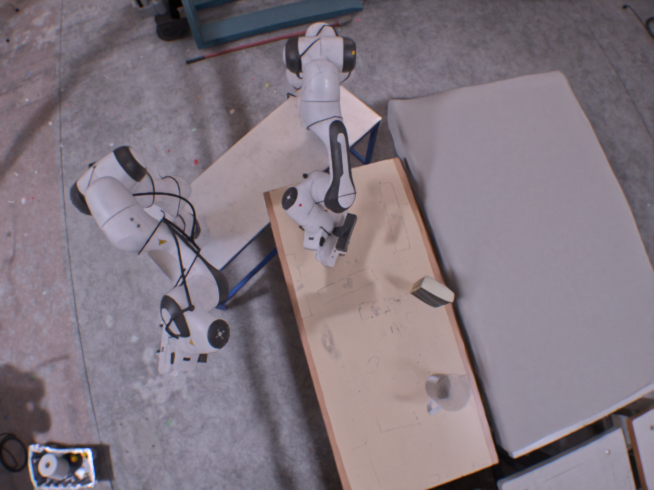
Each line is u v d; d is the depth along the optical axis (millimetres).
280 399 2027
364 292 1399
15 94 2516
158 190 1183
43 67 2566
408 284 1405
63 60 2574
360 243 1442
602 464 1231
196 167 2344
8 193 2325
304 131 1728
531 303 1362
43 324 2122
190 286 912
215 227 1626
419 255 1429
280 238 1448
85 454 1915
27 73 2559
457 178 1478
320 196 1127
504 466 1923
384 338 1361
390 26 2592
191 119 2425
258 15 2522
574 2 2690
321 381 1328
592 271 1387
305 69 1031
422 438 1277
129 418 2000
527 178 1478
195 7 2577
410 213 1468
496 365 1308
